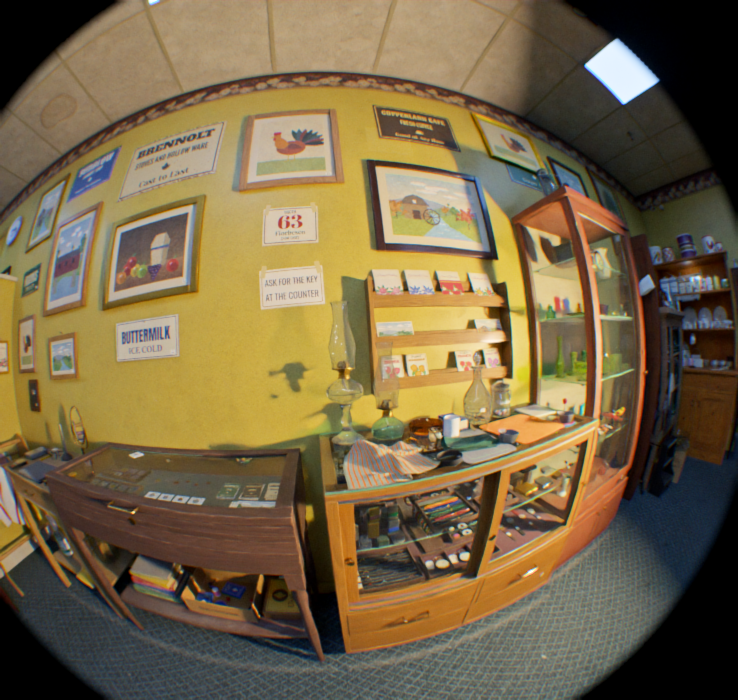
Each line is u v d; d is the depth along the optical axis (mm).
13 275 749
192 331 947
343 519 576
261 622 606
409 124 1019
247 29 518
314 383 1000
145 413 927
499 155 1062
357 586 586
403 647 598
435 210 1029
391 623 569
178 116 887
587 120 784
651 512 617
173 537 480
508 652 388
